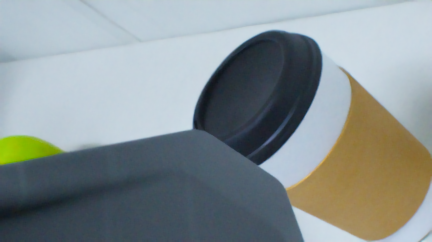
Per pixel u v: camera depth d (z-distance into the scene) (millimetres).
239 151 507
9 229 87
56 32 977
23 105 1020
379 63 654
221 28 820
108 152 102
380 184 527
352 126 514
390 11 672
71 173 94
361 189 524
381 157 524
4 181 85
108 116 881
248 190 118
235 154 122
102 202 98
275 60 517
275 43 524
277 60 515
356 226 542
